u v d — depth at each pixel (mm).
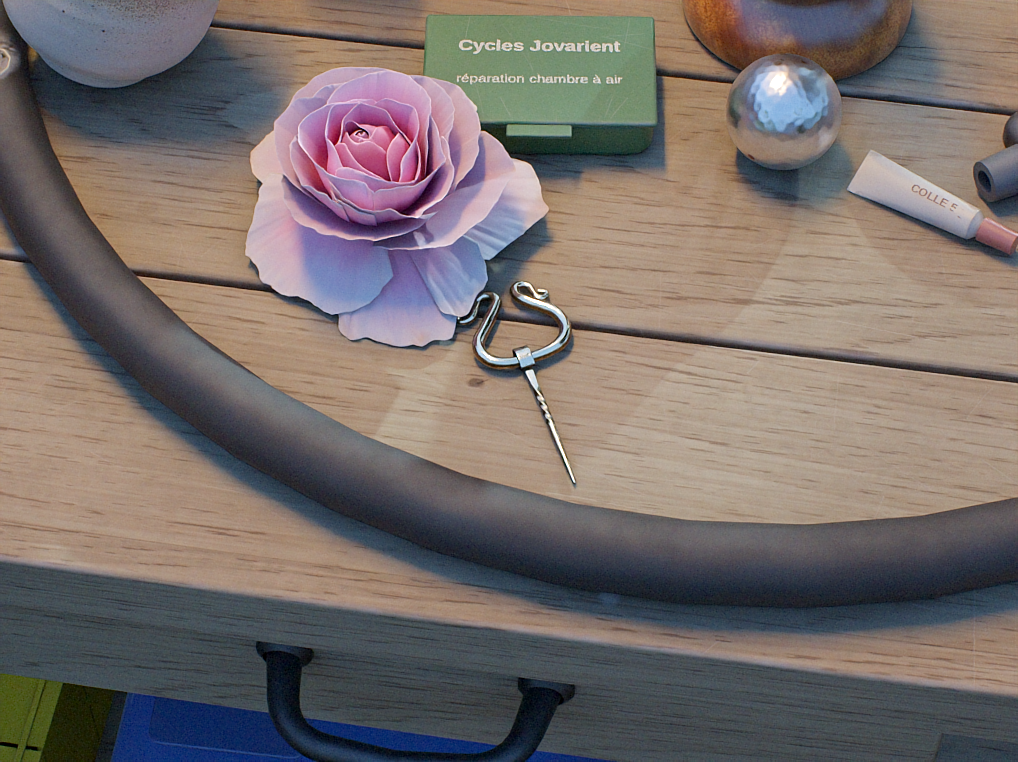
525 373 806
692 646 743
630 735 856
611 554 736
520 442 793
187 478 785
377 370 812
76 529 773
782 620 748
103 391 808
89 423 799
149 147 878
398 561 764
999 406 799
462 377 810
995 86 893
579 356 815
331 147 807
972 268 837
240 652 855
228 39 913
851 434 793
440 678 845
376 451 758
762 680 747
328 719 885
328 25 917
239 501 779
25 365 815
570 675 764
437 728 876
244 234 851
